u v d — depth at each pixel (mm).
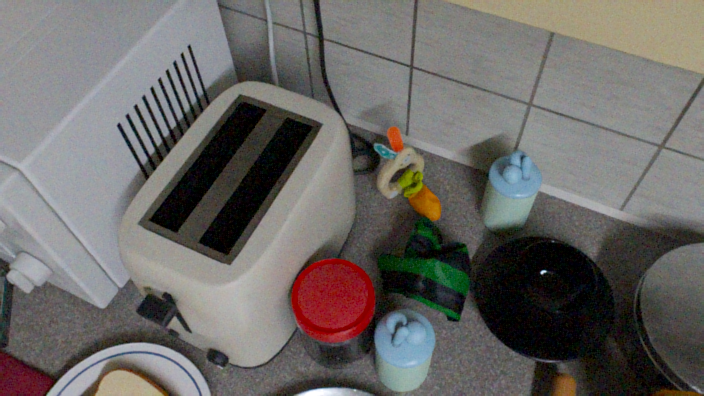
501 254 733
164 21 619
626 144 685
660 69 591
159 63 635
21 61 587
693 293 640
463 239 767
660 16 205
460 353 686
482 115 752
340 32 749
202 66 710
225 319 562
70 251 614
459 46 681
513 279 665
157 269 544
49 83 570
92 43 599
